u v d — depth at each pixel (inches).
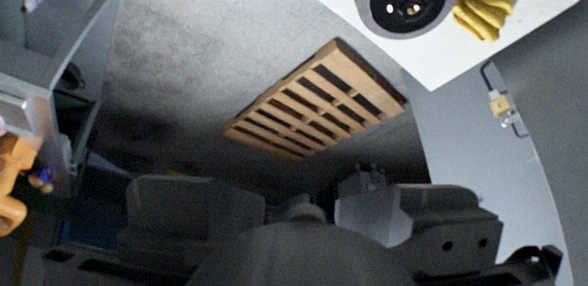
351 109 81.93
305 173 123.01
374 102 71.94
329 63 59.96
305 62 65.45
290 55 63.46
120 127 89.20
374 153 106.66
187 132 92.88
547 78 15.02
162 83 70.67
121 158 110.80
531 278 2.35
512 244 34.72
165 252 2.88
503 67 18.35
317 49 61.74
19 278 72.04
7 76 20.29
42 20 40.52
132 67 64.51
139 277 2.79
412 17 13.05
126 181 134.91
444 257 2.52
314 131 84.79
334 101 74.54
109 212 170.87
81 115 69.81
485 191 41.40
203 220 3.13
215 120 86.83
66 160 42.61
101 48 49.64
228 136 87.21
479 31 15.47
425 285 2.66
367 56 63.15
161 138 96.23
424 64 19.27
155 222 3.17
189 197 3.11
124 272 2.80
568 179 12.58
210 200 3.24
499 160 40.76
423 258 2.53
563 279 26.10
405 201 3.02
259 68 67.18
